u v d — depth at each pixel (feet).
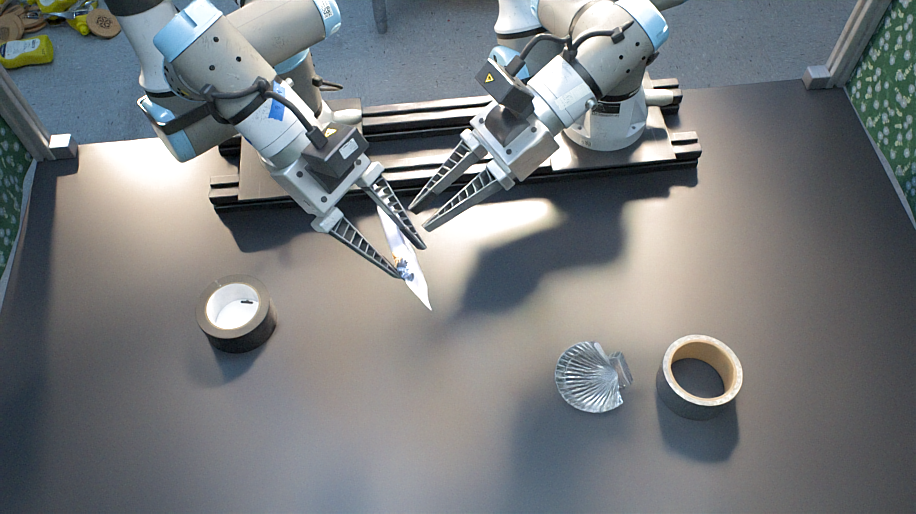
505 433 3.139
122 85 7.758
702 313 3.413
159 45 2.170
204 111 3.081
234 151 3.935
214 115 2.279
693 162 3.804
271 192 3.633
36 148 3.902
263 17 2.498
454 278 3.537
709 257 3.567
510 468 3.062
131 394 3.268
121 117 7.527
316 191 2.383
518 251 3.608
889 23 3.690
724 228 3.652
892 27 3.670
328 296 3.501
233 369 3.318
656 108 3.862
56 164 3.951
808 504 2.965
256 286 3.368
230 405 3.231
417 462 3.084
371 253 2.561
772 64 7.715
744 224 3.661
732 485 3.009
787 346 3.319
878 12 3.700
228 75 2.199
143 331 3.427
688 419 3.155
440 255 3.606
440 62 7.840
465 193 2.656
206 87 2.190
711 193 3.763
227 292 3.418
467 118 3.906
